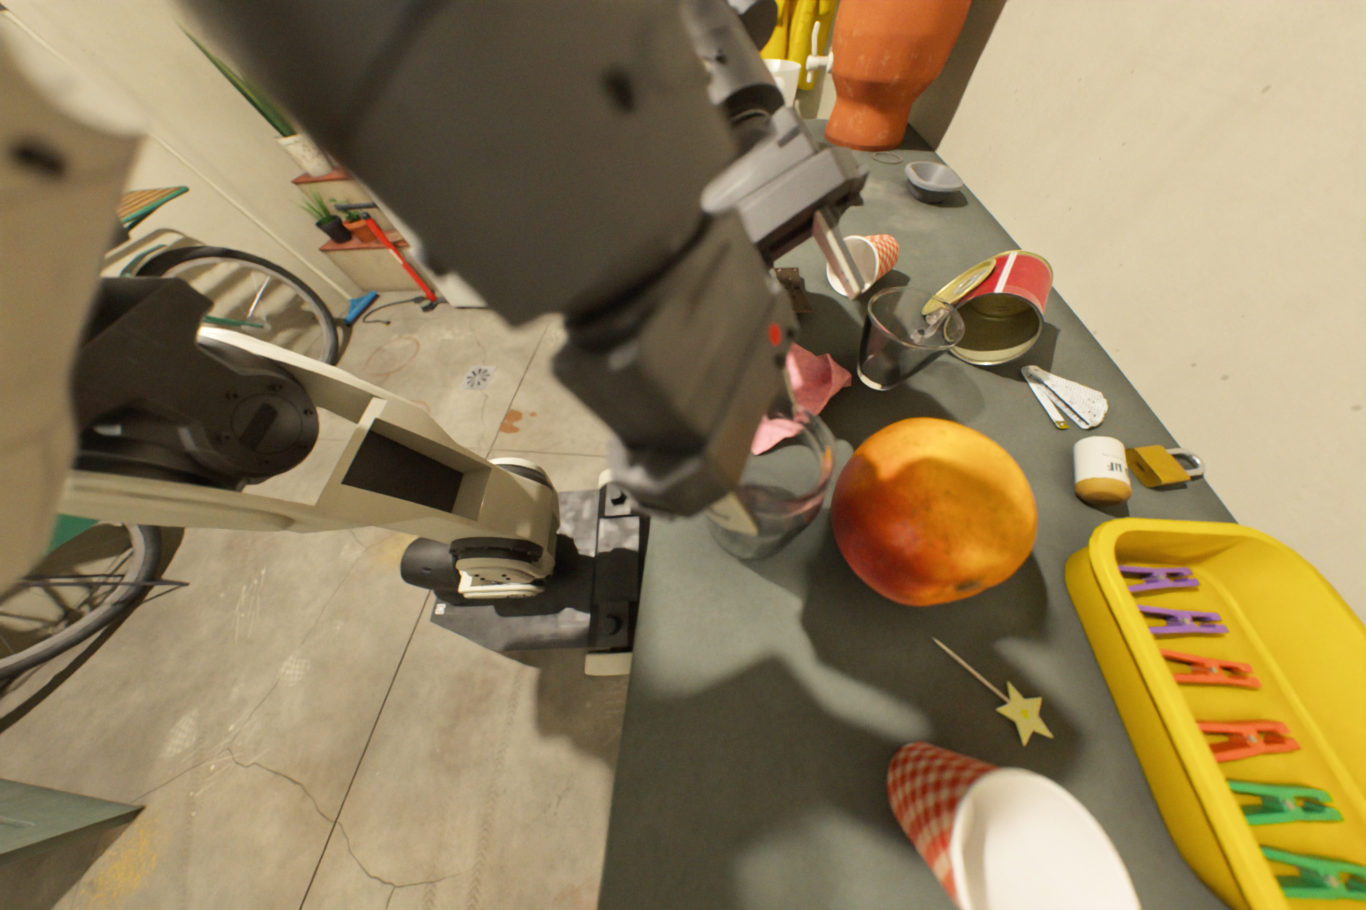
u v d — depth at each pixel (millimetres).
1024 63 490
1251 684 195
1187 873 164
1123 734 197
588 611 852
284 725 856
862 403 344
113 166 53
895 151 720
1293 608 202
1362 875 151
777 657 230
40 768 803
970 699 212
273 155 1492
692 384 95
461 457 433
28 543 70
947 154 682
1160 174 325
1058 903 131
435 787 788
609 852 180
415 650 953
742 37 180
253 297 1474
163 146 1135
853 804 188
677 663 231
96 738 839
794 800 190
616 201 58
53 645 870
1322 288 225
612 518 961
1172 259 316
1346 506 213
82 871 700
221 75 1289
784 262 484
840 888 170
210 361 230
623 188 58
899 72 587
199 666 934
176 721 860
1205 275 291
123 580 1003
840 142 732
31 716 866
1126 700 196
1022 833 154
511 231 58
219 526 259
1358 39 207
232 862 713
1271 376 250
